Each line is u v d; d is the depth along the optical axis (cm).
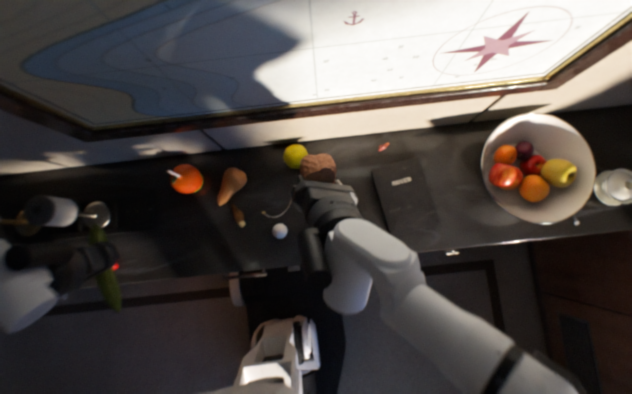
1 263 47.4
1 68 48.1
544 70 68.7
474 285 183.6
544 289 169.6
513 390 31.9
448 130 107.8
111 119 69.8
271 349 112.7
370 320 182.8
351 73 61.0
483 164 100.5
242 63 53.7
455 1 44.2
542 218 94.3
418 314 38.7
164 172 108.6
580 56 62.5
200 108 69.1
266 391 58.7
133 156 104.2
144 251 105.7
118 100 61.7
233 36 46.5
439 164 106.5
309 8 42.5
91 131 73.0
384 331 181.9
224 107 69.9
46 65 48.5
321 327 166.8
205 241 105.6
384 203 104.3
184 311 186.1
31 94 56.2
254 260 104.4
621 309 125.1
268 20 43.9
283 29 46.1
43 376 183.9
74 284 58.3
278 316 168.0
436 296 40.2
